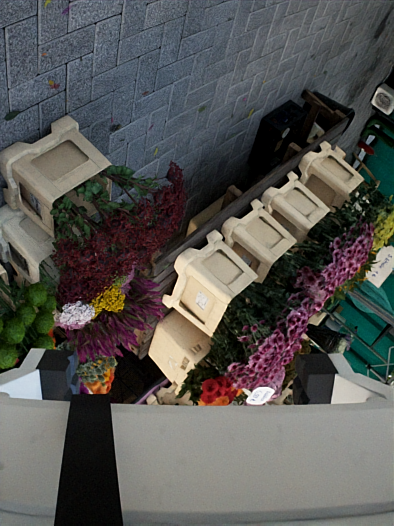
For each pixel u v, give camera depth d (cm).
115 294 184.1
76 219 152.7
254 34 231.2
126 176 166.2
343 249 263.4
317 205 288.7
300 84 318.3
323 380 15.2
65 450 8.5
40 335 147.7
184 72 210.6
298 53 284.1
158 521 8.2
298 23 256.6
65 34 145.5
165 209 164.1
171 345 288.3
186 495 8.6
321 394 15.3
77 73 161.8
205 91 235.2
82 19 145.6
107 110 188.7
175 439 10.2
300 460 9.6
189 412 11.3
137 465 9.4
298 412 11.3
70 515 6.3
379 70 440.9
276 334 222.0
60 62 151.9
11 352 133.0
